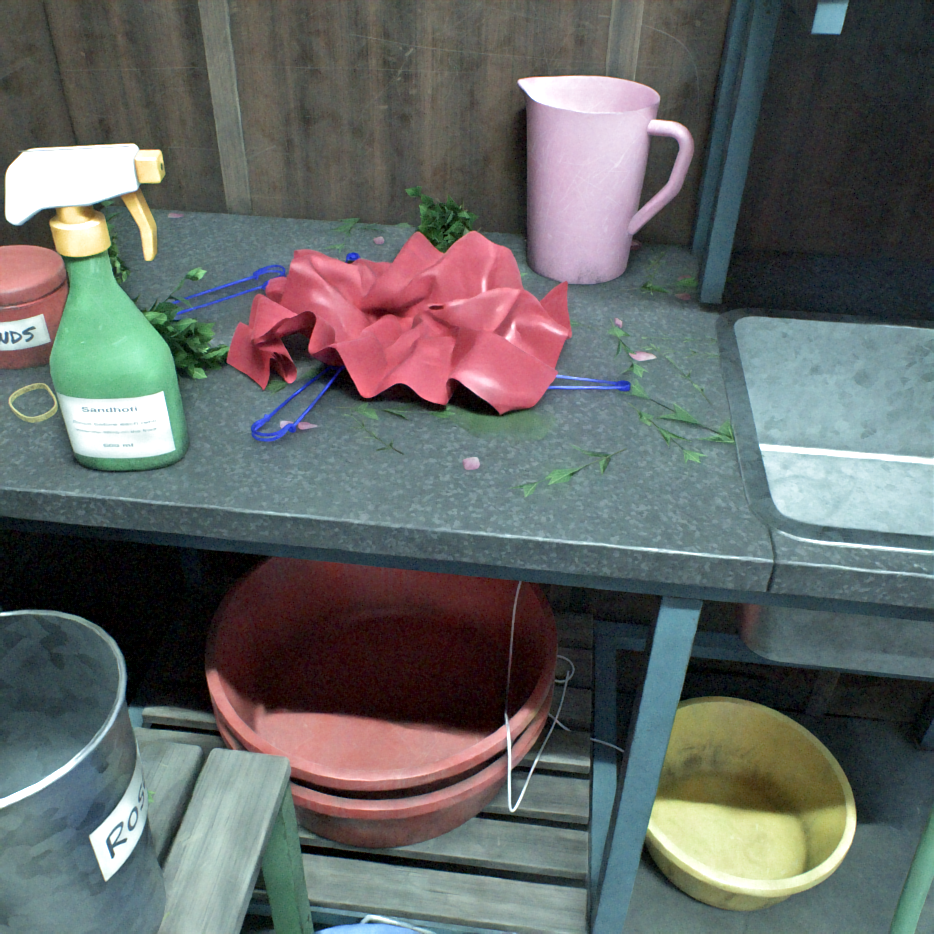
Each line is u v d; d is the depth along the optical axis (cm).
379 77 96.2
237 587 112.0
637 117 83.9
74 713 55.5
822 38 89.1
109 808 48.1
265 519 65.1
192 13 94.7
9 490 66.4
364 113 98.6
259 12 93.8
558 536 63.3
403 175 102.1
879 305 91.8
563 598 136.9
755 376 92.4
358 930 67.2
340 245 99.7
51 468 68.2
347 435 72.3
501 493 66.9
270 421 73.6
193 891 60.7
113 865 50.1
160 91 99.8
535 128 86.9
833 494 90.6
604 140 84.2
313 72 96.7
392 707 115.5
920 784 136.3
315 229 103.7
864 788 135.6
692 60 91.6
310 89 97.8
